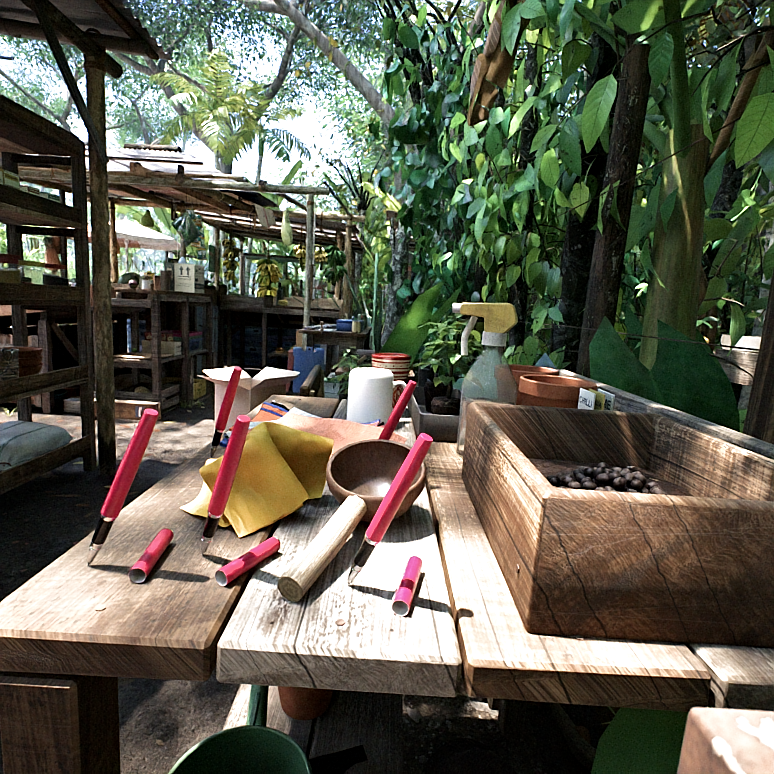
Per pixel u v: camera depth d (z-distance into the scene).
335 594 0.353
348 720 0.785
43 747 0.304
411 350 1.753
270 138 11.808
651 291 1.326
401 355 0.983
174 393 4.147
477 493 0.510
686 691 0.298
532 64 2.290
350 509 0.415
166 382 4.542
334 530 0.388
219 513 0.372
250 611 0.328
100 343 2.459
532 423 0.593
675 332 1.172
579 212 1.545
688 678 0.297
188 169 4.201
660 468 0.569
